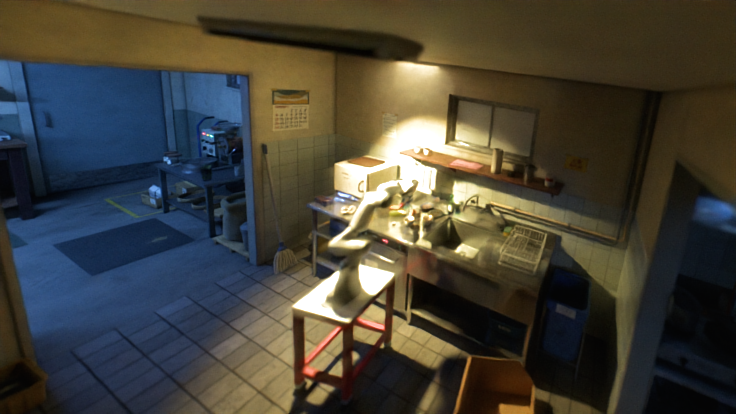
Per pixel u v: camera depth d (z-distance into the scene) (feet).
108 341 5.561
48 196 9.818
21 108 9.121
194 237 8.823
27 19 4.301
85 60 4.835
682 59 1.749
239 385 5.153
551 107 6.901
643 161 6.330
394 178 8.624
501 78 7.258
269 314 6.616
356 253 4.998
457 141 8.267
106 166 10.982
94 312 6.082
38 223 8.466
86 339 5.540
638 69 2.604
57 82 9.695
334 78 9.255
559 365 6.387
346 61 9.030
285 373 5.447
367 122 9.056
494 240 6.943
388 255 6.806
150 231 8.791
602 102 6.471
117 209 9.649
